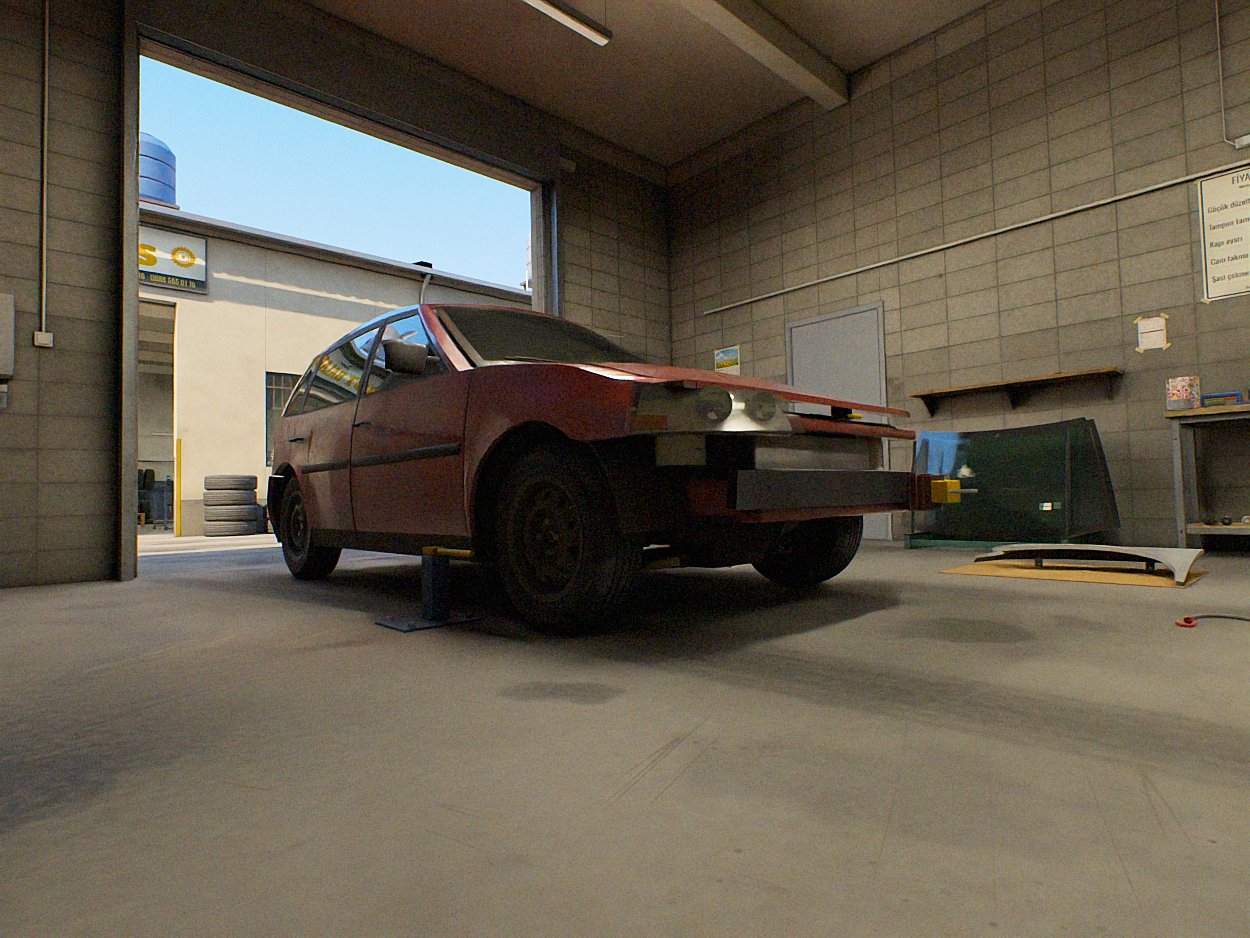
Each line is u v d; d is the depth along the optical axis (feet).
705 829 2.876
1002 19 17.249
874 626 7.086
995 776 3.333
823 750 3.723
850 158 20.284
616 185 23.978
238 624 8.145
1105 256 15.595
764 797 3.165
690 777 3.410
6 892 2.530
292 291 36.806
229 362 34.557
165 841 2.887
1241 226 13.890
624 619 7.846
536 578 7.481
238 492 32.262
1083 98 15.943
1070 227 16.109
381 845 2.809
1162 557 9.941
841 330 20.449
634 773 3.476
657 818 2.985
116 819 3.103
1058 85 16.322
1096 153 15.743
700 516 7.077
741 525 8.302
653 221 25.203
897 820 2.913
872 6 17.489
